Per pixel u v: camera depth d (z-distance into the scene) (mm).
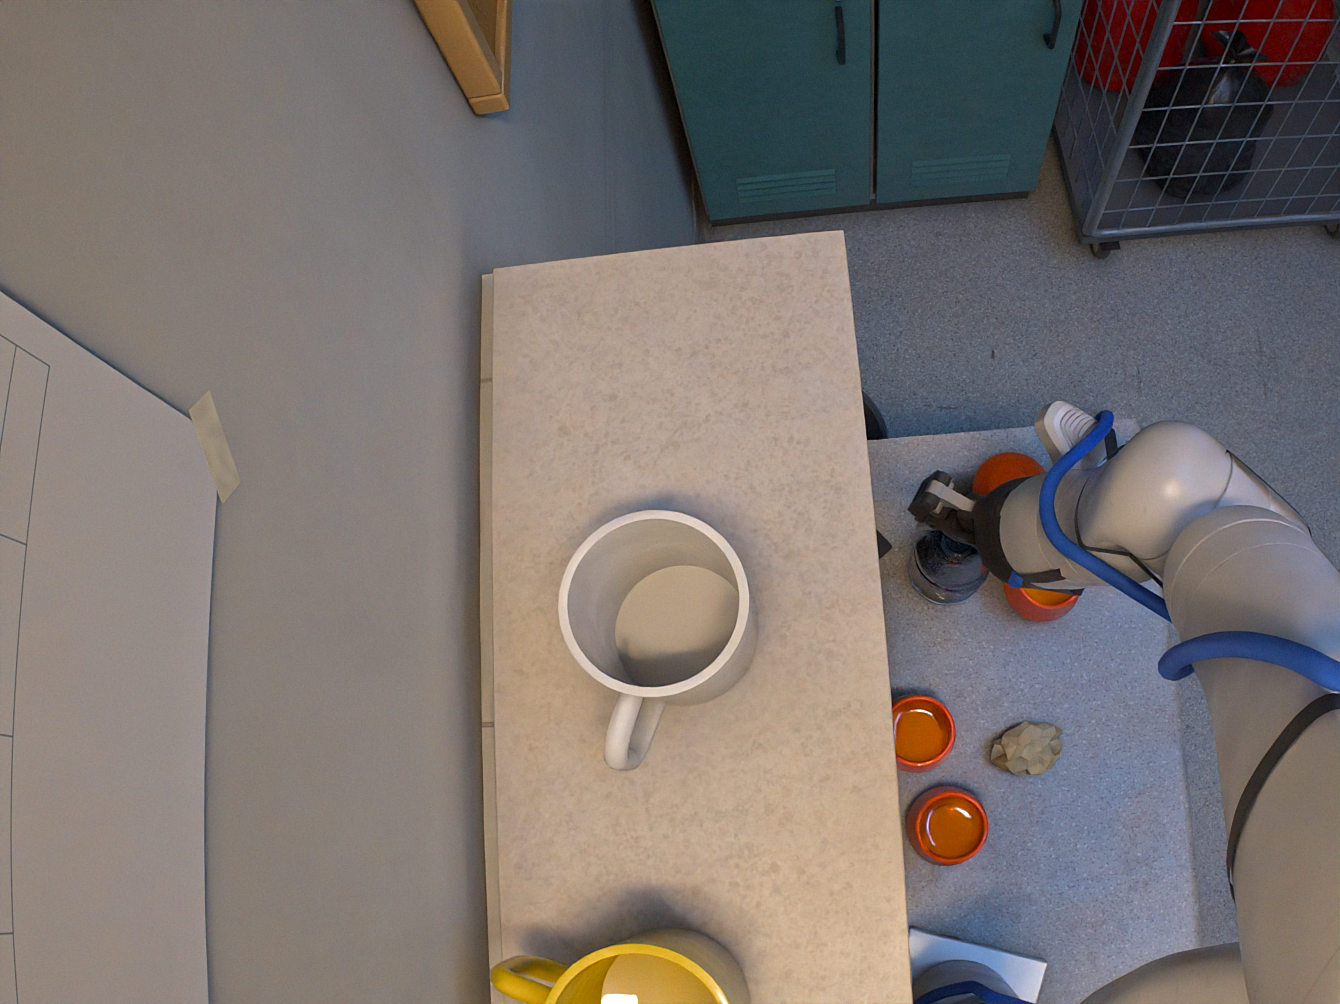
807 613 556
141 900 271
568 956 524
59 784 245
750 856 527
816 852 523
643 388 602
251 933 330
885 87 1629
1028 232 2015
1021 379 1939
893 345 1989
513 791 551
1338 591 369
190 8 336
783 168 1845
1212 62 1635
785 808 531
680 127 1943
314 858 382
